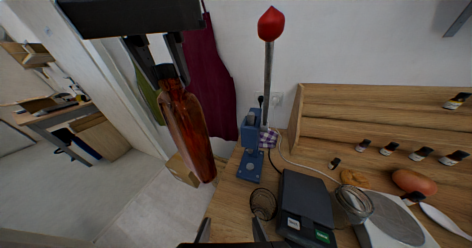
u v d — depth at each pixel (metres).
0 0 1.041
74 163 1.533
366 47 0.355
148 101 0.966
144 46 0.112
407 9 0.280
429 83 0.341
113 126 1.472
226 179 0.422
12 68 1.870
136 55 0.101
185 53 0.578
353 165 0.407
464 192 0.290
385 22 0.309
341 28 0.353
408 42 0.312
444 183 0.316
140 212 0.942
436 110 0.319
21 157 1.759
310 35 0.394
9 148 1.840
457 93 0.315
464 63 0.291
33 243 0.496
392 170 0.359
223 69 0.555
